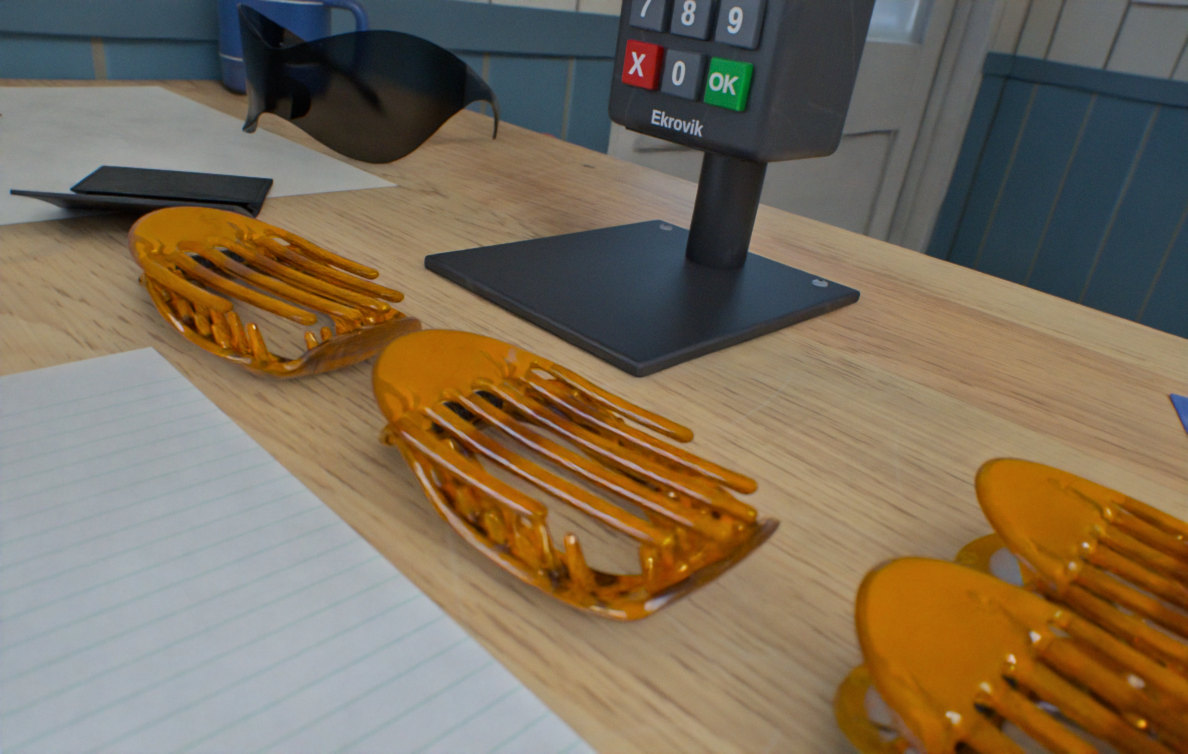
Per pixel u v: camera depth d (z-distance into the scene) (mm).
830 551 200
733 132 311
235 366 245
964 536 213
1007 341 352
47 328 252
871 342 330
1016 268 1956
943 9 1694
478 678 151
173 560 168
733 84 302
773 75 295
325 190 425
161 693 139
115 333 254
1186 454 274
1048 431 276
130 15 616
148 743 130
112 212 353
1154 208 1734
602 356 281
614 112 349
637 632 167
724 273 368
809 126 320
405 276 331
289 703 140
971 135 1858
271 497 191
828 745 147
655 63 324
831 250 448
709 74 308
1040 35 1804
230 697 140
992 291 416
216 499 188
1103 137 1768
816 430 256
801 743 147
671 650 163
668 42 322
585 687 152
